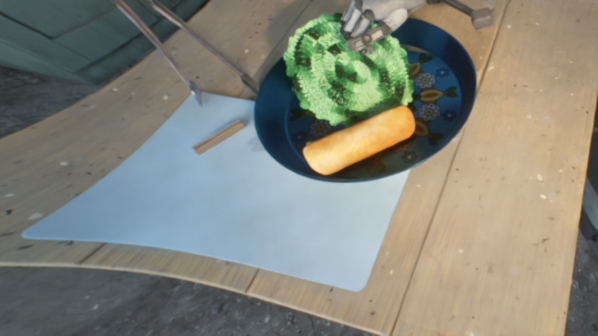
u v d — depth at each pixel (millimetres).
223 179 520
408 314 424
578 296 1215
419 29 626
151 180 524
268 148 492
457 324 416
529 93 580
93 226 494
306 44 500
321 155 454
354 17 461
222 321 1227
